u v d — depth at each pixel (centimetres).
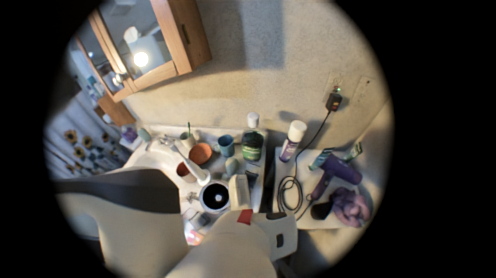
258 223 9.6
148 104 54.9
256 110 37.3
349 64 12.9
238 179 18.4
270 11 13.4
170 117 57.7
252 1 12.8
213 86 35.3
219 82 33.4
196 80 35.2
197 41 19.4
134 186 6.2
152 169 9.6
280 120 36.6
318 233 32.8
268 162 61.7
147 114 63.9
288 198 29.9
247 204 16.0
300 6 9.9
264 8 13.3
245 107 37.9
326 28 10.7
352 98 17.7
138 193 6.2
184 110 49.5
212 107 43.0
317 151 38.1
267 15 14.4
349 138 27.3
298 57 19.2
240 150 48.8
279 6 11.8
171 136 69.3
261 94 31.8
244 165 42.9
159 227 6.0
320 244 26.5
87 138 82.3
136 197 5.9
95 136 94.7
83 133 77.4
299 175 34.3
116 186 5.5
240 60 25.8
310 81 22.2
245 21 17.1
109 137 113.4
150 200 6.6
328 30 10.7
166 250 5.1
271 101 32.4
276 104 32.5
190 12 14.5
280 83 26.7
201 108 45.2
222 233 8.0
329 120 27.4
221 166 45.2
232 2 14.0
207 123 51.7
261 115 38.1
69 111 58.6
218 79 32.6
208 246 5.6
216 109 43.1
